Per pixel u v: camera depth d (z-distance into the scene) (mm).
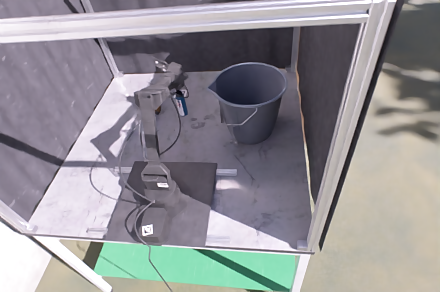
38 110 1267
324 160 917
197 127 1477
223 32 1612
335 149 616
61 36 492
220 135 1420
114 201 1229
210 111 1548
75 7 1505
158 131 1490
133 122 1561
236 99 1421
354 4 402
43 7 1291
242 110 1157
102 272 1642
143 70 1861
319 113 997
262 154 1309
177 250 1680
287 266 1550
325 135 883
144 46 1738
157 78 1819
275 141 1353
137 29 467
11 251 1684
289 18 430
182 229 1077
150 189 1112
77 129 1527
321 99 964
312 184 1109
